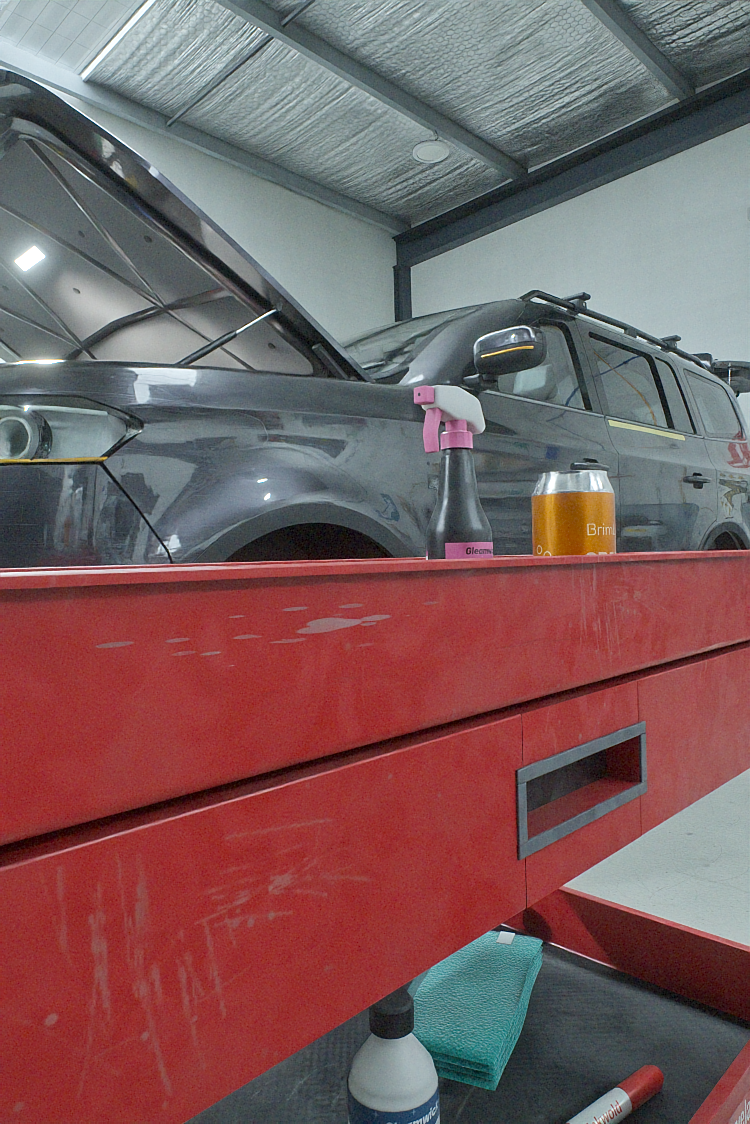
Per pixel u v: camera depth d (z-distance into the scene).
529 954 0.710
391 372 2.531
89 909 0.206
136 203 1.978
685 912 1.737
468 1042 0.583
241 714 0.241
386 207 8.659
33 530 1.526
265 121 6.902
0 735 0.189
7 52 5.827
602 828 0.411
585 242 7.555
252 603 0.244
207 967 0.232
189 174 7.154
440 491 0.814
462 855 0.323
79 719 0.203
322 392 2.020
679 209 6.897
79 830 0.215
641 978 0.761
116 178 1.942
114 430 1.676
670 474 3.518
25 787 0.193
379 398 2.174
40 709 0.196
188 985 0.228
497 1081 0.573
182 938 0.226
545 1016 0.704
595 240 7.479
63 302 2.610
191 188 7.167
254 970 0.245
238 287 2.139
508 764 0.348
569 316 3.268
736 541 4.205
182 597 0.226
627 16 5.838
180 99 6.527
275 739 0.250
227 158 7.271
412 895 0.300
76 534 1.557
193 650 0.228
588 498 0.593
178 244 2.056
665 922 0.746
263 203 7.775
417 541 2.212
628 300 7.251
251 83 6.359
